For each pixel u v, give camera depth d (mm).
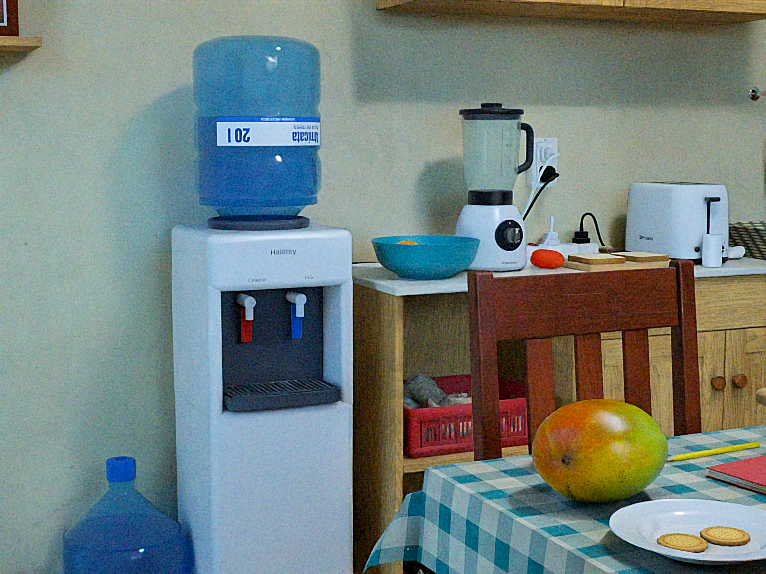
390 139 2855
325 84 2772
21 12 2483
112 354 2641
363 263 2831
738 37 3237
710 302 2786
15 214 2524
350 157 2818
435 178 2915
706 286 2776
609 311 1747
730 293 2807
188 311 2494
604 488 1307
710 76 3214
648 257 2779
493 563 1341
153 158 2629
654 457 1322
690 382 1800
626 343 1766
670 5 2798
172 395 2707
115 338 2640
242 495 2416
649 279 1777
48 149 2536
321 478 2483
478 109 2663
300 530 2477
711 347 2802
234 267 2356
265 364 2525
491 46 2936
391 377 2516
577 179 3080
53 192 2551
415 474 2973
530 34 2977
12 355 2554
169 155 2643
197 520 2513
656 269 1783
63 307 2586
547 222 3058
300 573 2488
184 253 2500
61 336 2591
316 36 2750
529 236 3041
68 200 2566
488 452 1654
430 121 2892
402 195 2884
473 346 1663
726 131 3256
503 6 2725
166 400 2702
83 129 2561
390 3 2724
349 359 2483
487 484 1434
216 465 2389
